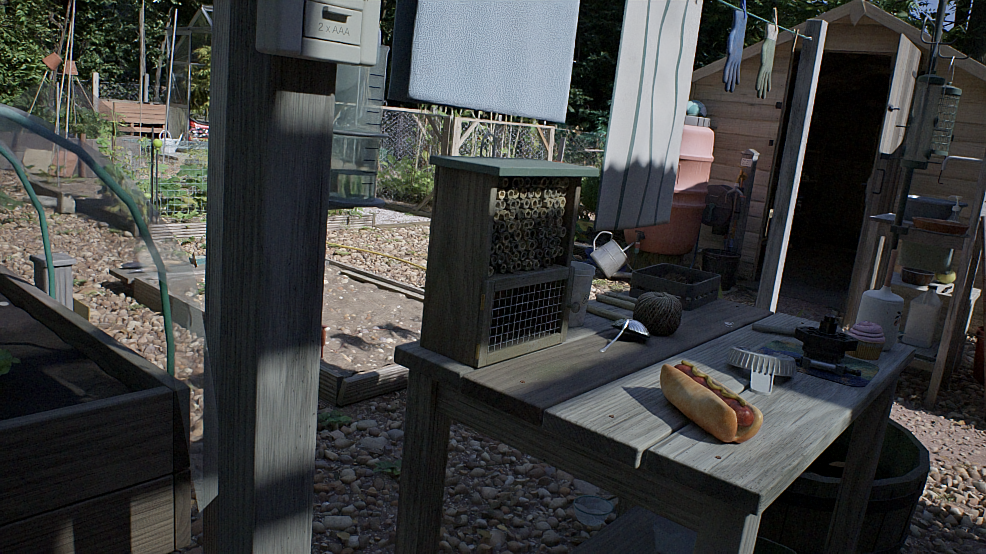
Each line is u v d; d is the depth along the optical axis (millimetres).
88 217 5515
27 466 736
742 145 5591
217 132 932
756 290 5432
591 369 985
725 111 5650
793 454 779
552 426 829
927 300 3355
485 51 1234
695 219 5148
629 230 5273
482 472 2246
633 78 1664
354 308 3537
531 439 897
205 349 1007
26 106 9123
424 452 1006
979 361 3682
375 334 3222
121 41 12934
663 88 1802
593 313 1272
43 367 954
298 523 628
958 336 3471
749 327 1294
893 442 1904
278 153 534
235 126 550
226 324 587
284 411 590
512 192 934
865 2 4821
